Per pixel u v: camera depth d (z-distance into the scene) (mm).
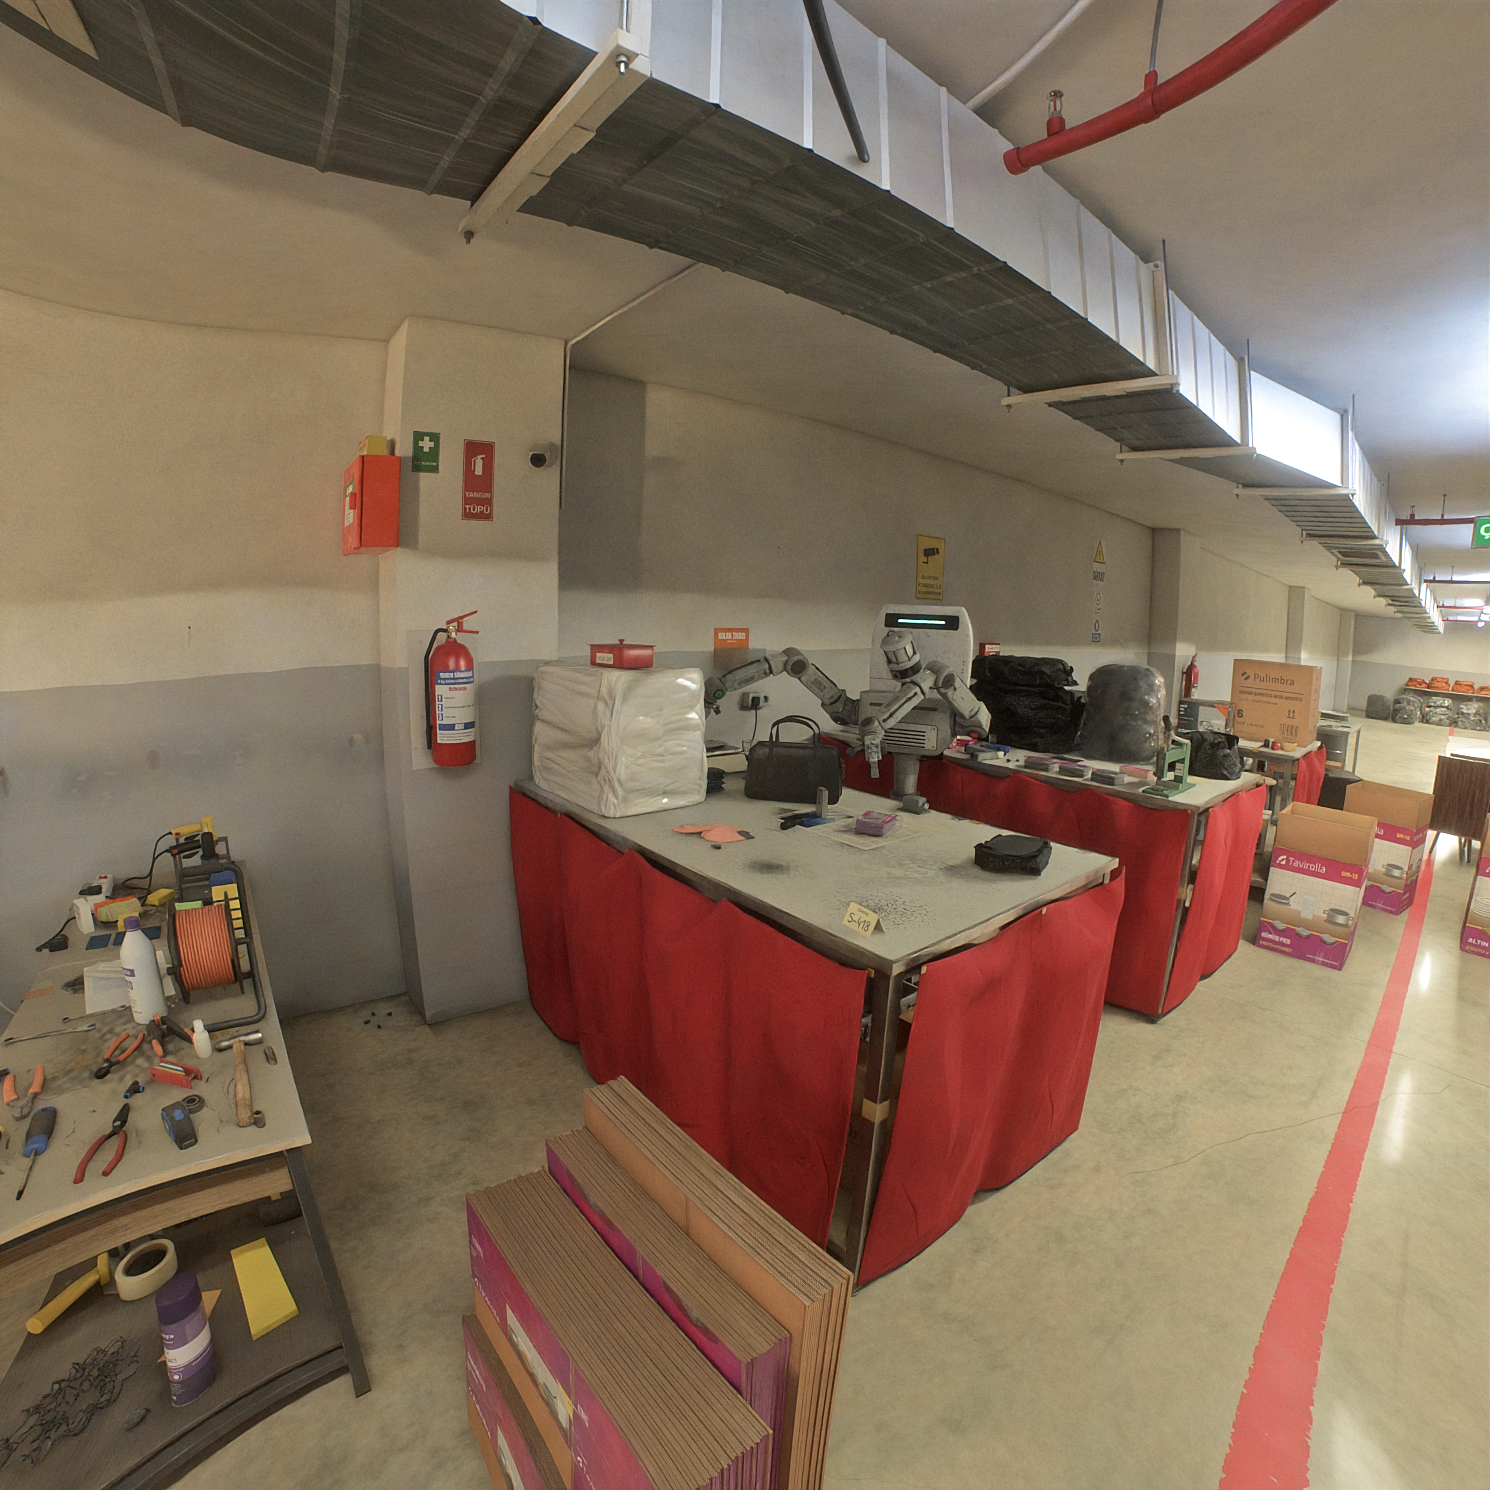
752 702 3848
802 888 1761
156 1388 1094
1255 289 1719
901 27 980
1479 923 3078
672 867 1945
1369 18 966
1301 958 3207
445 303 2210
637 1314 911
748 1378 792
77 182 1338
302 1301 1275
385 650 2632
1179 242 1558
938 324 1550
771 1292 855
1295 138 1149
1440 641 15265
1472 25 1003
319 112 741
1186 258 1632
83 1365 1133
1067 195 1324
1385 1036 2448
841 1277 848
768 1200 1684
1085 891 1895
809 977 1531
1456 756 4832
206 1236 1397
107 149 1245
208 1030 1334
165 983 1506
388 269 1893
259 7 618
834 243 1191
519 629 2758
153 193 1361
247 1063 1261
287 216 1499
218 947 1375
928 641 3112
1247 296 1771
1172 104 894
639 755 2316
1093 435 3701
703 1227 972
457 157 868
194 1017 1388
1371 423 2631
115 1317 1204
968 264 1226
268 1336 1188
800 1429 860
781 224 1127
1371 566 4583
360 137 795
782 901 1678
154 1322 1196
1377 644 16580
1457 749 10537
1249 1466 1117
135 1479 1001
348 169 863
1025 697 3737
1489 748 10824
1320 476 2399
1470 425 2507
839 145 918
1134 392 1849
